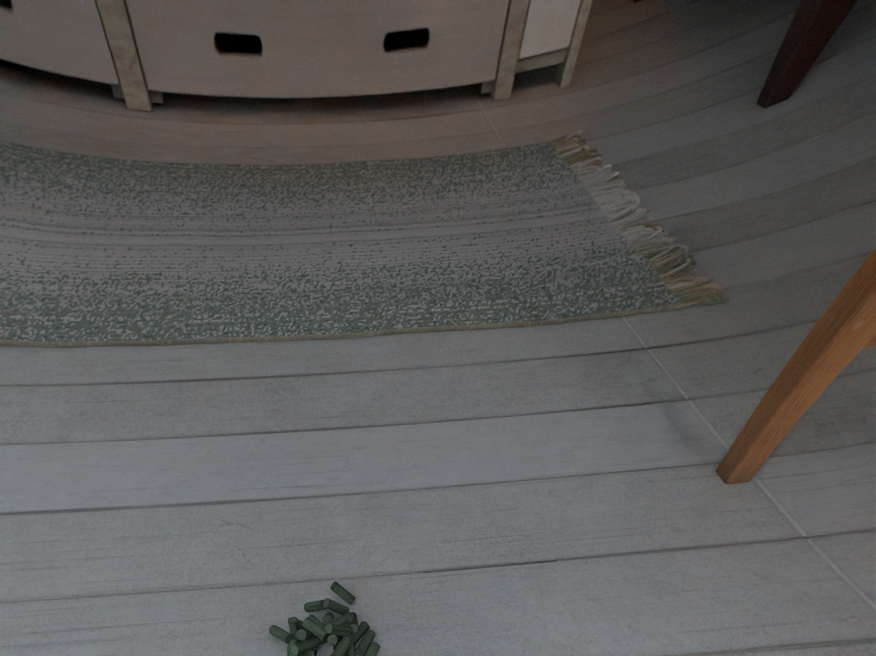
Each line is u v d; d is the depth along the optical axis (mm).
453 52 1784
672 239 1265
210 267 1251
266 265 1257
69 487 832
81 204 1414
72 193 1442
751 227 1285
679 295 1135
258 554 752
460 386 989
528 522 785
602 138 1637
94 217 1379
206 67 1752
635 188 1453
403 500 815
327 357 1050
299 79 1775
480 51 1791
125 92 1772
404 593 709
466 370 1019
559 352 1049
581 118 1726
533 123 1737
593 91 1820
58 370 1019
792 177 1382
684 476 837
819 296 1106
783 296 1120
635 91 1781
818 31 1543
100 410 949
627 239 1289
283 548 759
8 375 1005
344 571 733
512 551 752
